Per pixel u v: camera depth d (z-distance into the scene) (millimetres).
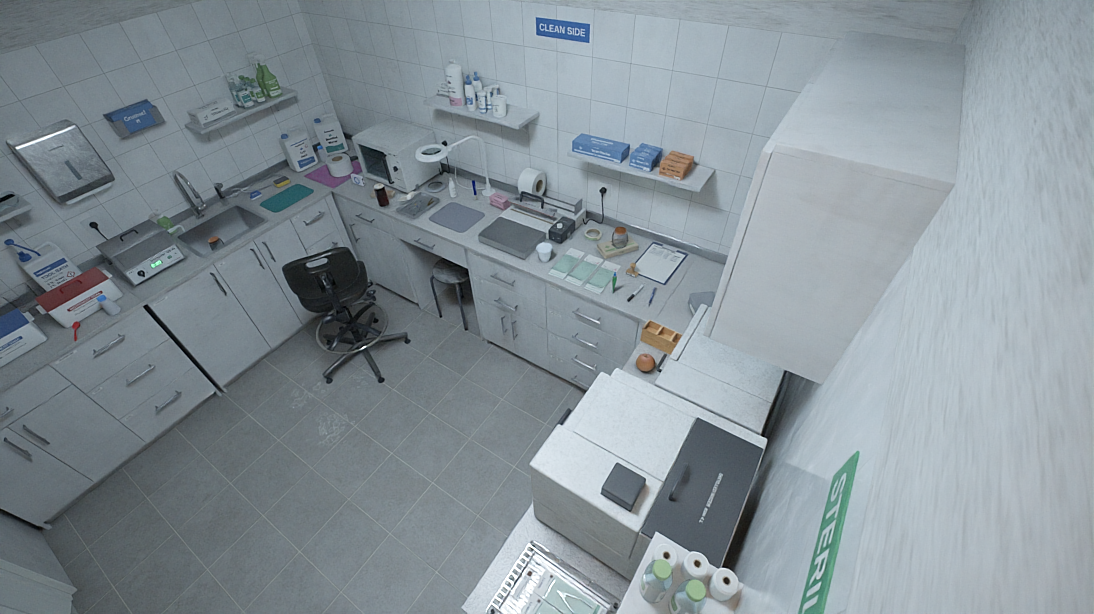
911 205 785
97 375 2447
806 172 850
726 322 1174
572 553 1512
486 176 2994
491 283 2800
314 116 3540
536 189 2814
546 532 1563
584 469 1295
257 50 3038
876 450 566
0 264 2392
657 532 1056
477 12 2405
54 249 2446
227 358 3046
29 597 2050
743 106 1960
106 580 2340
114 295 2493
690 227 2474
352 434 2881
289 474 2712
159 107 2717
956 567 313
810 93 999
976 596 280
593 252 2594
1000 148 593
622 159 2278
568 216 2708
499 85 2612
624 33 2053
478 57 2576
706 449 1307
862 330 946
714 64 1924
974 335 441
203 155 3010
